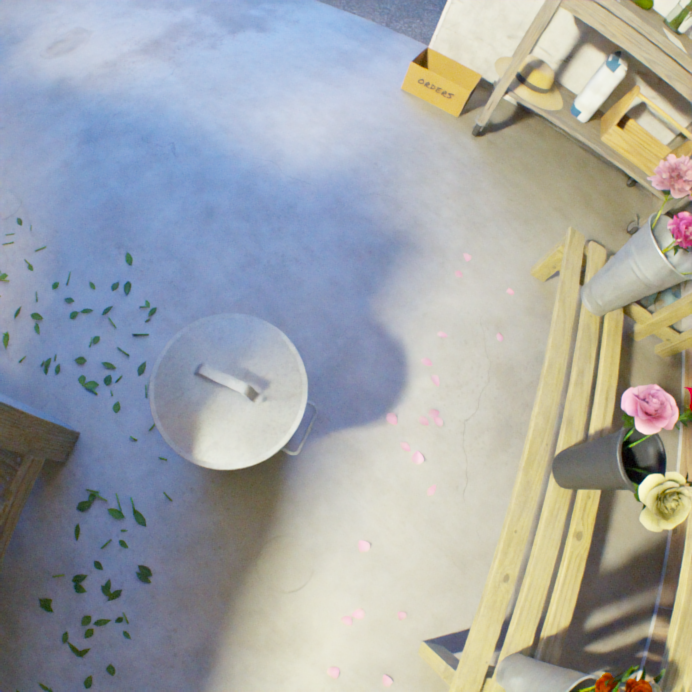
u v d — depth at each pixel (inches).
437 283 50.91
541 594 32.20
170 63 49.45
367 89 59.86
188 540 33.04
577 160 72.45
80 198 38.77
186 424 25.47
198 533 33.57
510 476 45.72
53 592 26.66
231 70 52.53
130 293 38.03
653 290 36.71
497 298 53.31
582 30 53.93
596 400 41.21
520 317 53.58
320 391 41.84
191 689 28.27
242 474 36.71
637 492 25.02
